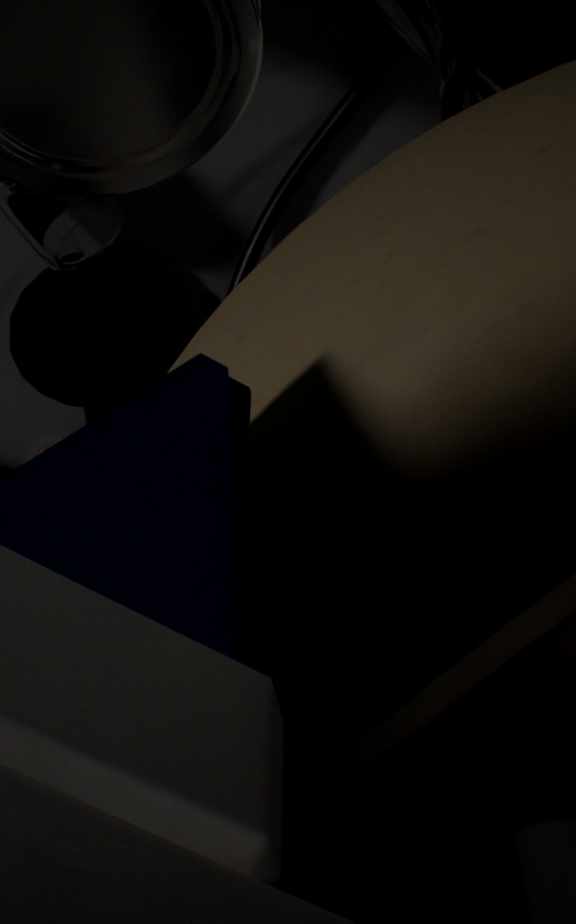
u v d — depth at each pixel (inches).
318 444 3.92
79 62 13.90
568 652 9.47
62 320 21.32
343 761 3.16
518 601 3.07
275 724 2.58
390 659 3.20
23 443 22.94
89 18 13.64
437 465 3.49
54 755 2.24
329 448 3.86
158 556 3.06
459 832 3.04
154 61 14.02
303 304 4.67
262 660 3.50
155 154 14.62
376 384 3.91
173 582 3.00
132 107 14.28
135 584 2.92
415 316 4.05
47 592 2.49
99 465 3.24
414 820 3.23
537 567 3.09
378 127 20.51
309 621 3.46
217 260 21.45
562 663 3.66
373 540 3.47
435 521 3.37
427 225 4.48
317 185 20.94
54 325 21.35
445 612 3.17
